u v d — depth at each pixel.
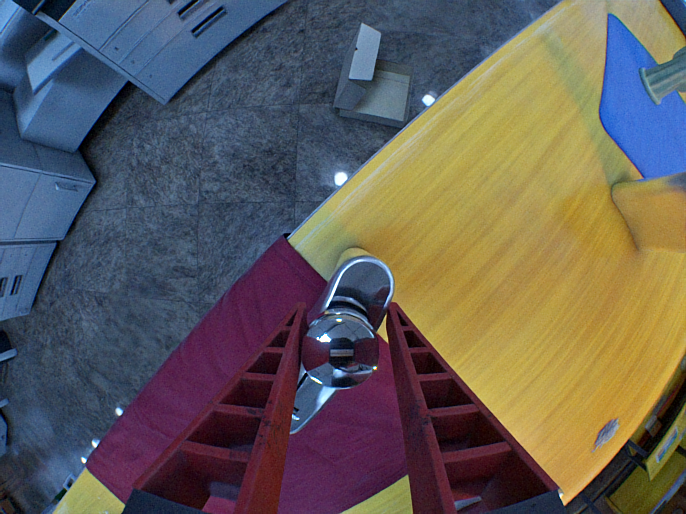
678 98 0.219
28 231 0.811
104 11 0.459
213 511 0.259
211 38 0.929
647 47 0.219
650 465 0.720
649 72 0.203
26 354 1.206
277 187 1.134
